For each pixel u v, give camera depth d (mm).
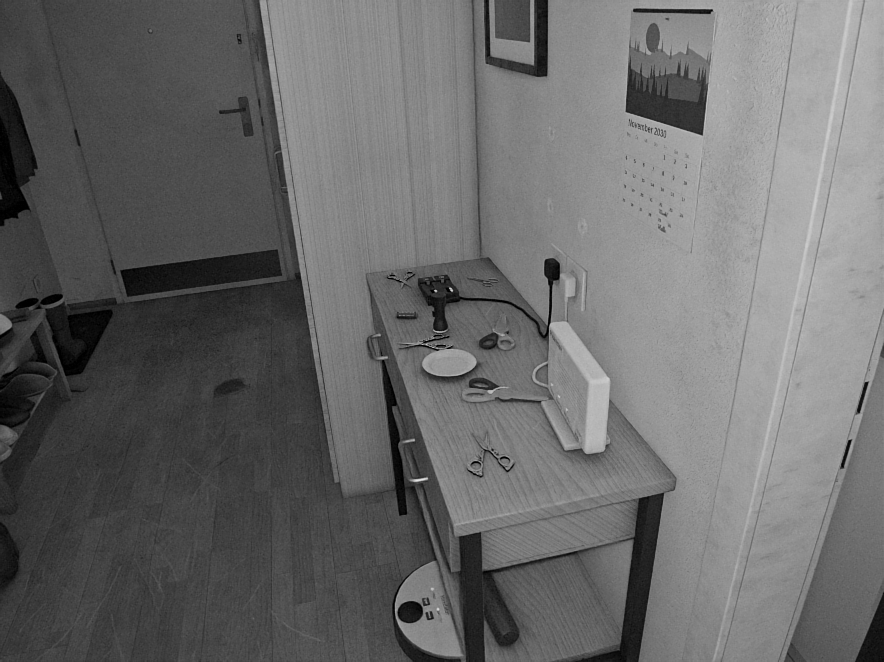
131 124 3512
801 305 679
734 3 714
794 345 701
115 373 3168
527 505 966
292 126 1708
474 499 984
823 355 718
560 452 1074
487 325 1500
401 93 1733
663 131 896
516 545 1039
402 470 2109
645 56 909
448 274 1786
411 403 1229
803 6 597
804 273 661
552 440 1104
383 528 2142
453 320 1532
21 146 3114
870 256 672
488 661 1202
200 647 1759
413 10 1649
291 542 2104
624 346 1126
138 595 1929
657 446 1060
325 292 1932
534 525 1028
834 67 574
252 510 2249
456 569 1049
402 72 1710
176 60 3426
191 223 3818
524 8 1297
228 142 3669
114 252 3788
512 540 1032
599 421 1013
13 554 1978
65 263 3780
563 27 1166
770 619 928
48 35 3247
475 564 998
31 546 2128
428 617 1710
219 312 3748
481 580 1016
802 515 836
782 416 746
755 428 773
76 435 2704
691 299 899
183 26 3363
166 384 3048
